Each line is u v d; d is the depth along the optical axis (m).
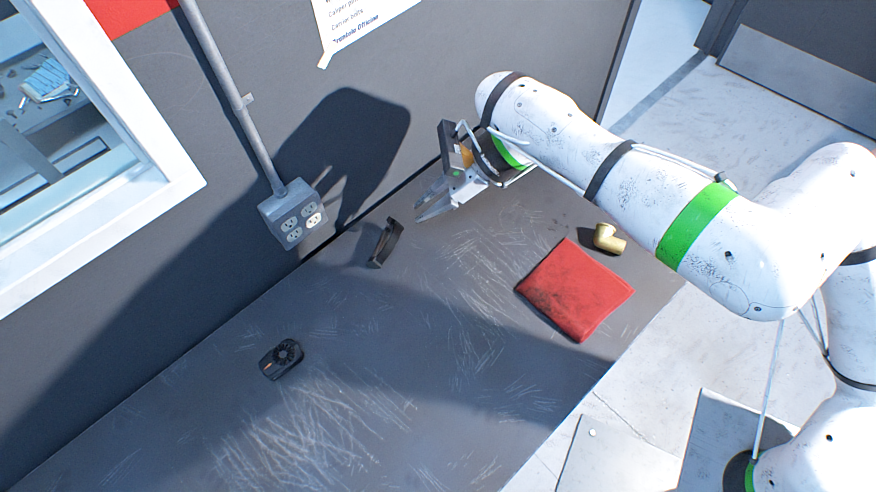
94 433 1.015
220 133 0.830
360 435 1.002
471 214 1.247
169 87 0.721
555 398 1.029
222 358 1.084
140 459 0.990
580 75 1.680
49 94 2.502
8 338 0.791
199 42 0.701
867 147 2.456
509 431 1.000
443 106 1.232
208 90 0.767
